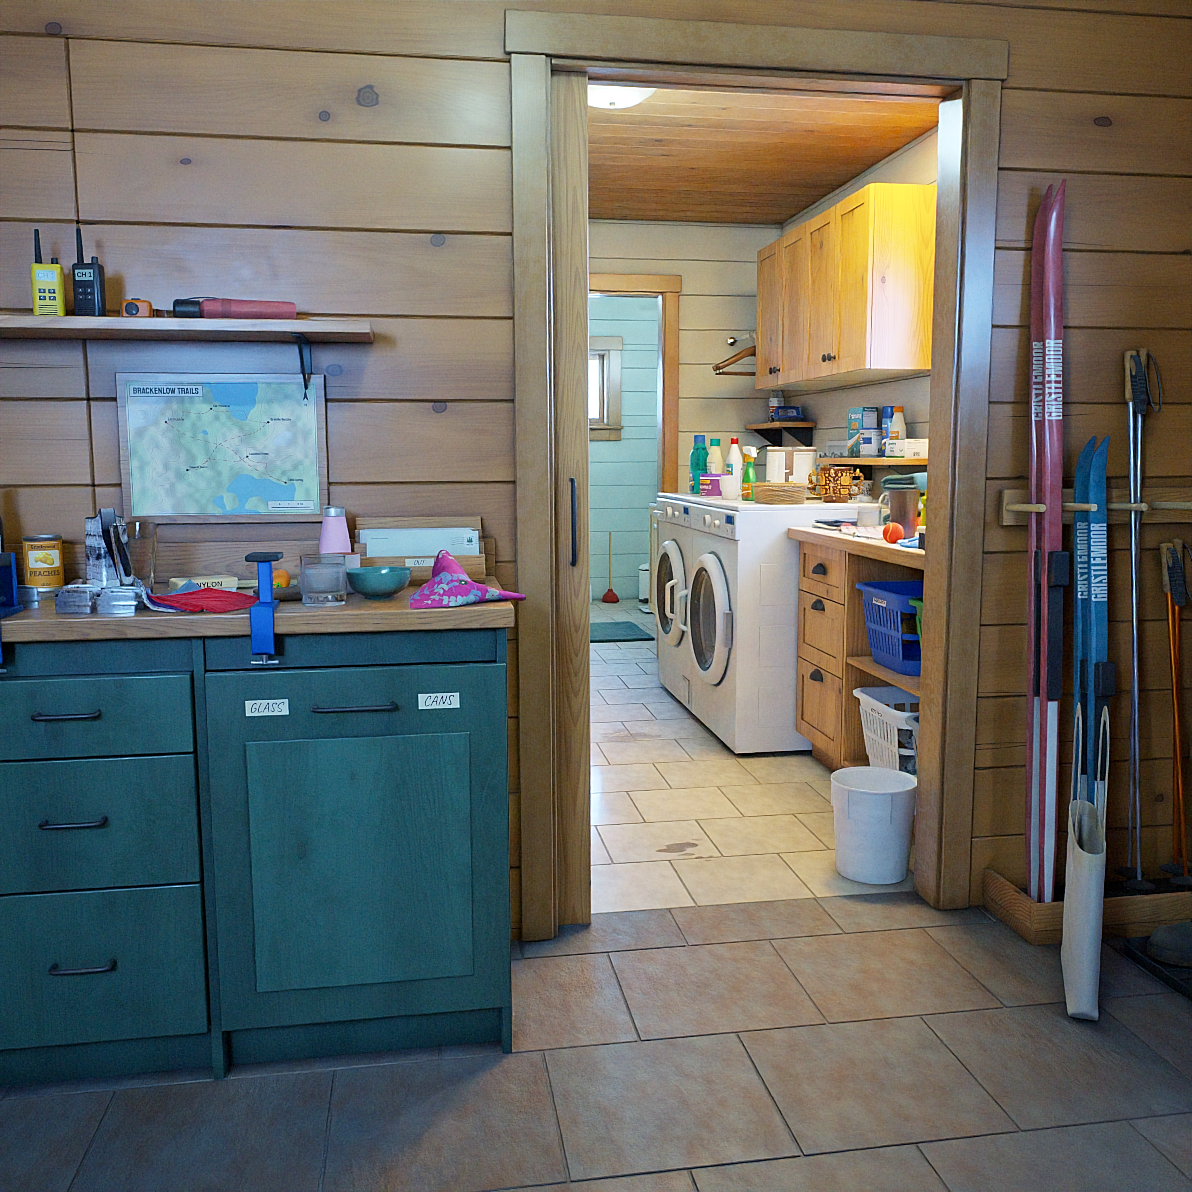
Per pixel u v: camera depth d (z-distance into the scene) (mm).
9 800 1917
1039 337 2654
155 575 2393
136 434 2354
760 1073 2075
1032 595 2684
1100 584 2667
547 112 2425
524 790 2590
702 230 5925
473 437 2488
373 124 2372
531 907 2628
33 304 2206
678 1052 2148
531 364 2473
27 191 2277
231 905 2003
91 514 2374
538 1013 2301
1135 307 2713
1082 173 2652
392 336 2431
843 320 4335
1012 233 2638
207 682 1948
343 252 2394
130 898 1972
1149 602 2818
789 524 4136
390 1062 2117
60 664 1934
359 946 2047
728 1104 1976
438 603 1999
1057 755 2664
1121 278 2698
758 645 4174
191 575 2406
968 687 2746
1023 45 2586
